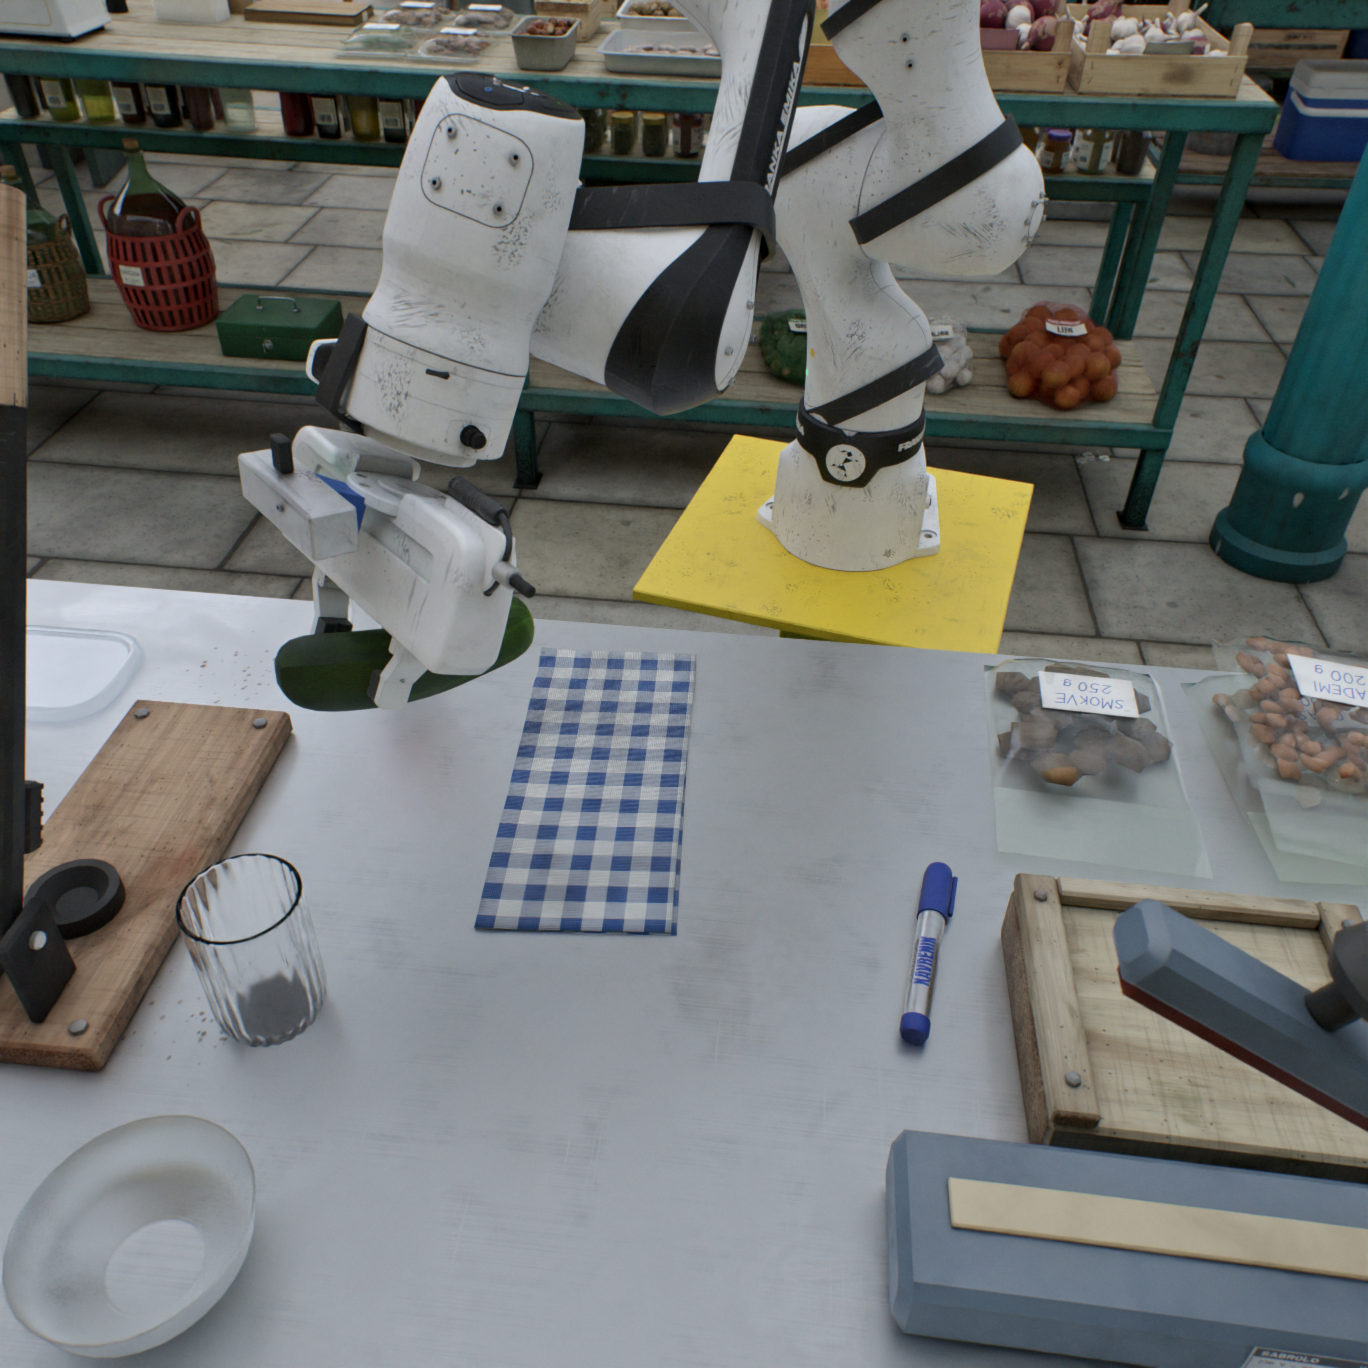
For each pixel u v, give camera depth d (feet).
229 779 2.773
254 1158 2.120
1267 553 8.774
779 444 4.460
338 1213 2.045
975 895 2.620
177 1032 2.318
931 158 2.998
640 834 2.734
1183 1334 1.779
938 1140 1.988
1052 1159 1.967
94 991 2.311
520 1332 1.901
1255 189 16.281
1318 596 8.696
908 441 3.600
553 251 1.973
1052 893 2.378
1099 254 14.268
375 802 2.813
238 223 14.595
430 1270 1.973
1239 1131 2.029
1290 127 15.043
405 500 2.046
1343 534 8.807
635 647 3.304
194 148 10.267
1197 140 15.289
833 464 3.622
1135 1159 1.976
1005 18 8.021
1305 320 8.171
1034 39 7.471
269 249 13.927
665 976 2.436
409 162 1.900
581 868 2.650
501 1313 1.922
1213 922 2.380
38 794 2.229
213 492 9.594
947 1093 2.240
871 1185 2.098
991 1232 1.871
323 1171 2.103
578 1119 2.185
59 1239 1.948
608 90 7.751
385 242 1.953
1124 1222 1.877
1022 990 2.290
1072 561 9.015
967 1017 2.372
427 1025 2.336
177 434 10.347
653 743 2.980
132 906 2.475
